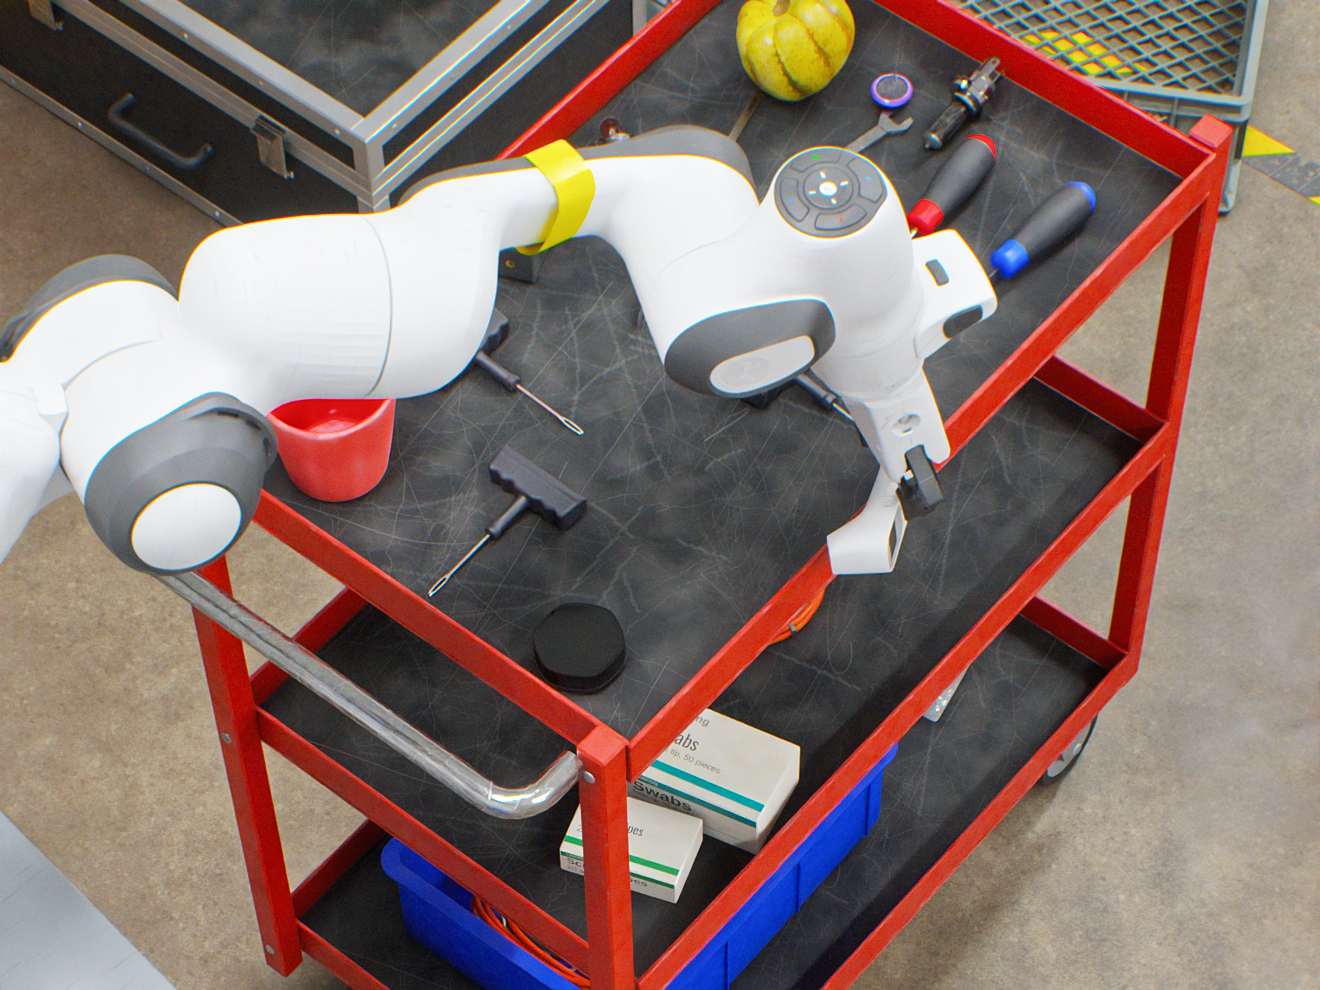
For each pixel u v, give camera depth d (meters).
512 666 2.458
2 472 2.047
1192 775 3.433
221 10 3.611
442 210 2.126
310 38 3.587
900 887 3.171
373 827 3.186
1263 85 3.920
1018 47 2.767
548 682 2.490
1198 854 3.384
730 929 3.010
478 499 2.587
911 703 2.836
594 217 2.241
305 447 2.514
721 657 2.460
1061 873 3.376
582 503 2.561
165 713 3.498
